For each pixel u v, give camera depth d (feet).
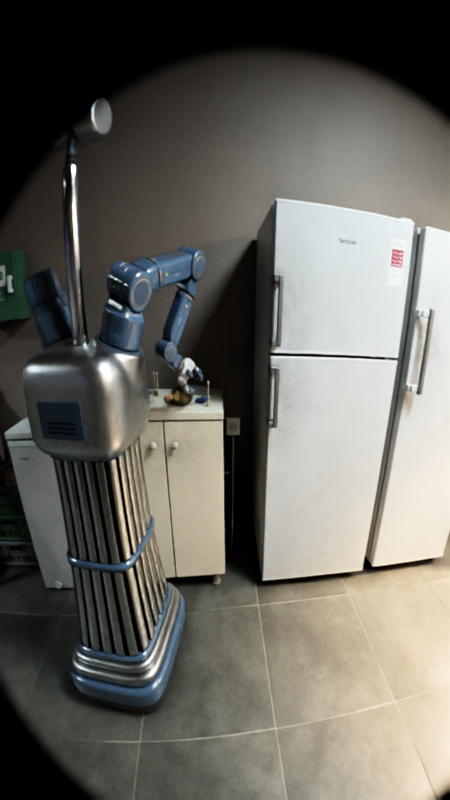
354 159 5.705
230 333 6.496
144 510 3.960
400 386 5.219
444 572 6.474
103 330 2.966
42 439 2.872
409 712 4.004
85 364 2.672
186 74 4.714
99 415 2.795
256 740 3.723
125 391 3.033
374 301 4.495
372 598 5.868
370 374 4.871
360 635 5.155
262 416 5.479
